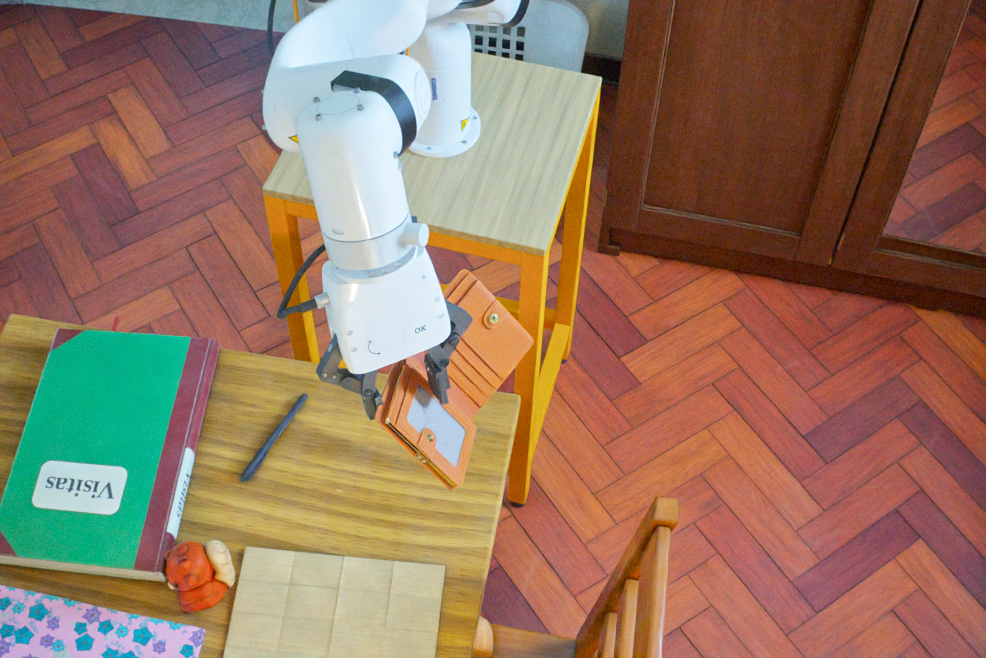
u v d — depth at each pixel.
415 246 1.015
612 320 2.542
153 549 1.355
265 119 0.997
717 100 2.217
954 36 1.970
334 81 0.969
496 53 2.890
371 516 1.423
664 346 2.506
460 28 1.642
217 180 2.754
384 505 1.432
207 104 2.908
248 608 1.342
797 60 2.101
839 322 2.557
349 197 0.938
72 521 1.372
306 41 1.055
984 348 2.528
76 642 1.309
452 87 1.682
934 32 1.973
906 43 2.026
